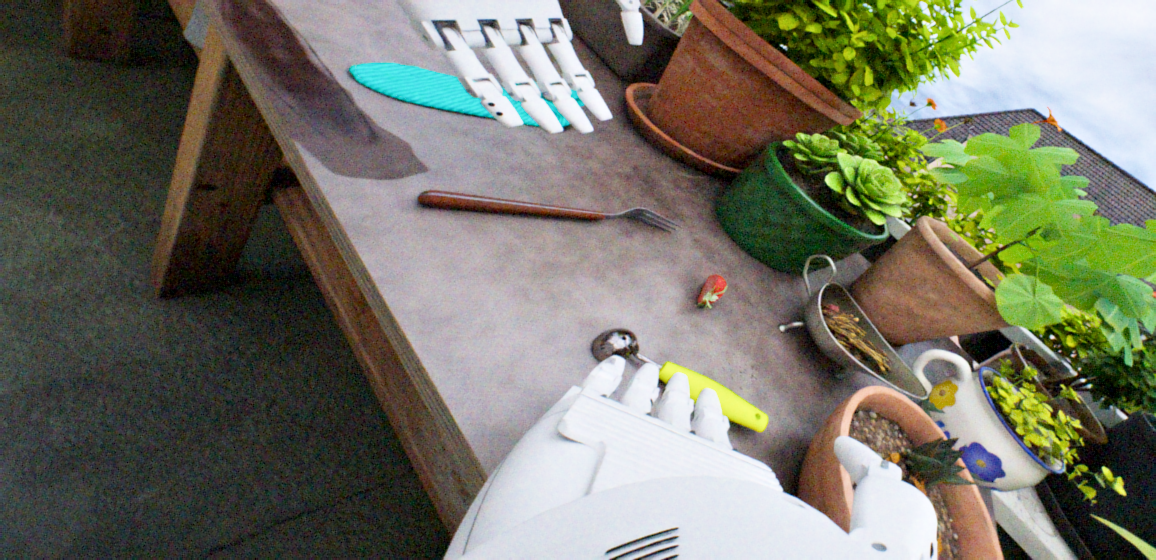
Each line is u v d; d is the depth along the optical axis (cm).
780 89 45.3
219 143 42.0
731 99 47.2
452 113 32.7
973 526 24.9
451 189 26.7
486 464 16.7
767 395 30.0
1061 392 35.8
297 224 48.8
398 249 21.4
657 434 10.3
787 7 42.5
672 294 32.1
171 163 69.8
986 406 35.3
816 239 42.1
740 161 58.3
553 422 9.6
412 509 55.8
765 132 52.0
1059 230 37.5
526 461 7.9
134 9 71.7
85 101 69.0
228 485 48.1
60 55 72.0
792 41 41.5
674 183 47.7
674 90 50.4
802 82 43.7
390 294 19.5
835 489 20.1
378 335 45.1
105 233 58.1
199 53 59.1
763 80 44.6
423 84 32.6
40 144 61.2
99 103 70.1
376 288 19.4
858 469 13.5
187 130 42.4
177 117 76.0
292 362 59.8
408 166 25.9
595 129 45.9
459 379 18.5
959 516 25.7
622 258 31.8
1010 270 75.0
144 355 51.8
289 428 54.6
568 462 7.7
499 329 21.4
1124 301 42.0
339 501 52.4
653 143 52.3
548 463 7.7
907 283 46.7
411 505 56.0
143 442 46.8
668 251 36.3
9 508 39.4
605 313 26.6
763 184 43.3
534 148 35.9
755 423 25.6
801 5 38.9
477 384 18.8
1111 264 35.1
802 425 29.8
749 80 45.0
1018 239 41.4
